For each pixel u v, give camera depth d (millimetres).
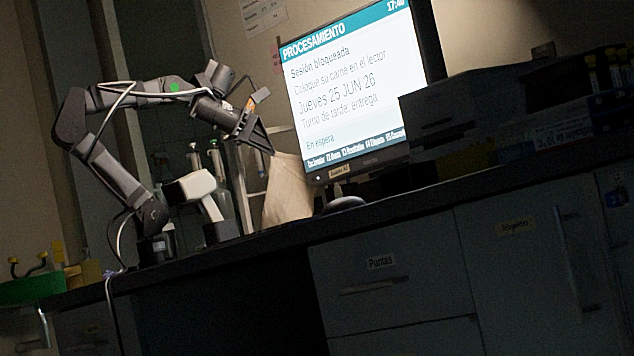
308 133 3757
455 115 2959
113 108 3633
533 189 2436
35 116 5587
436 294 2677
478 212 2553
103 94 3734
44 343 5211
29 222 5514
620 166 2276
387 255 2774
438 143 3123
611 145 2250
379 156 3541
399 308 2770
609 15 3234
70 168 5406
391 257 2765
